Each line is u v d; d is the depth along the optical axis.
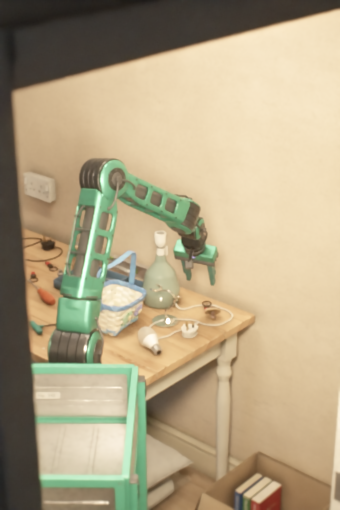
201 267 3.307
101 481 1.973
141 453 2.447
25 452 1.055
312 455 3.234
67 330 2.488
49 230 3.810
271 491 3.200
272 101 2.887
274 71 2.848
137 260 3.516
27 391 1.034
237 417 3.421
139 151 3.332
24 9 0.904
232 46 2.922
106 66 1.005
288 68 2.811
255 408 3.346
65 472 2.250
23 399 1.032
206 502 3.076
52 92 3.540
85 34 0.951
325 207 2.878
